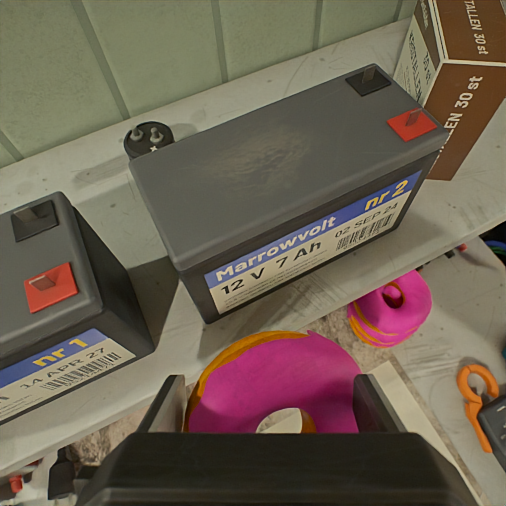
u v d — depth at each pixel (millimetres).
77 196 295
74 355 184
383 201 212
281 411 527
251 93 340
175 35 296
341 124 190
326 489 96
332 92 201
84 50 274
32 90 280
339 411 181
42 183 303
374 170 178
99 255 197
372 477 99
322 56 359
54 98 292
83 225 191
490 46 204
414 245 261
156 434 117
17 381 179
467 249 631
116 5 259
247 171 179
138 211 286
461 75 206
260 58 349
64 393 221
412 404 522
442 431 504
